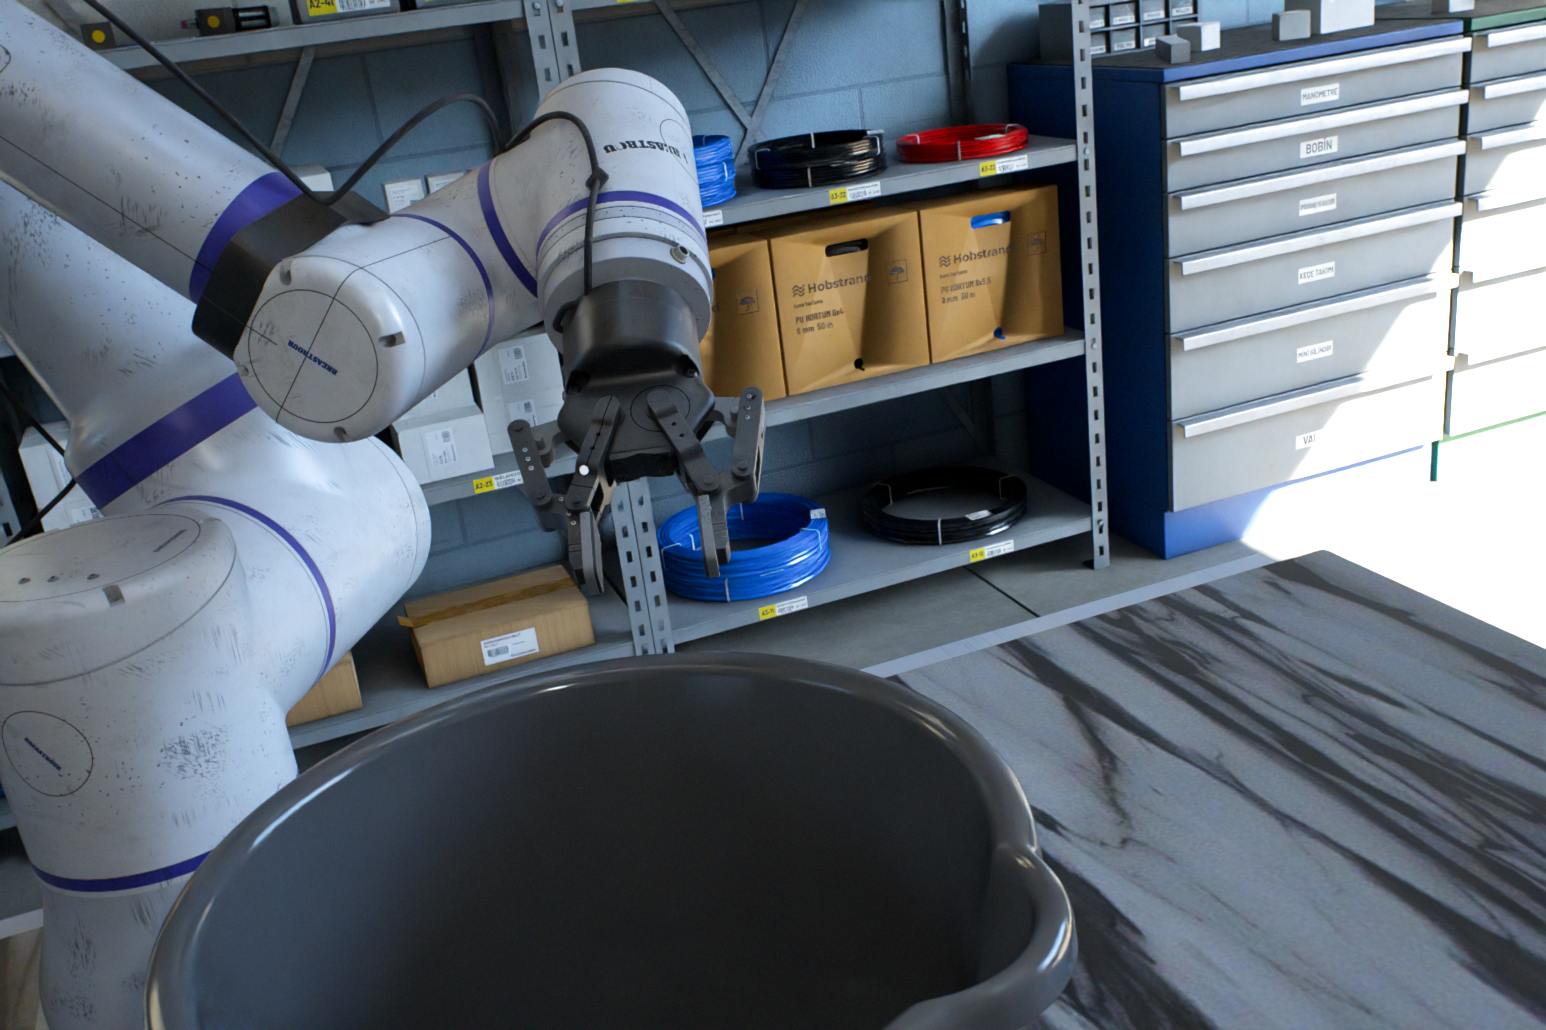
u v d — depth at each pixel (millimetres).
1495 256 3068
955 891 622
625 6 2819
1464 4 3035
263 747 851
